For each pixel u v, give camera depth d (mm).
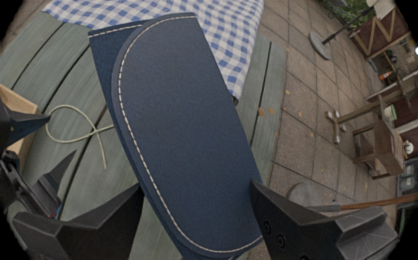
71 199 321
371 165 2034
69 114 370
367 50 3515
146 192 92
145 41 98
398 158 1599
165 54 104
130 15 509
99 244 60
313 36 2421
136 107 92
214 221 105
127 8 512
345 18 4198
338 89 2363
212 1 674
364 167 2167
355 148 2151
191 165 103
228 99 122
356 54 3520
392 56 3440
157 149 95
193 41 114
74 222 61
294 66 2011
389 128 1257
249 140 908
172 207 94
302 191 1443
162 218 94
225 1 707
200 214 102
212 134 112
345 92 2457
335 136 1926
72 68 409
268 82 1081
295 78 1942
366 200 2019
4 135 61
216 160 111
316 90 2063
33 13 993
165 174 95
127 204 90
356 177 1997
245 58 628
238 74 586
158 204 91
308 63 2181
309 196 1456
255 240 119
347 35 3722
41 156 315
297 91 1885
